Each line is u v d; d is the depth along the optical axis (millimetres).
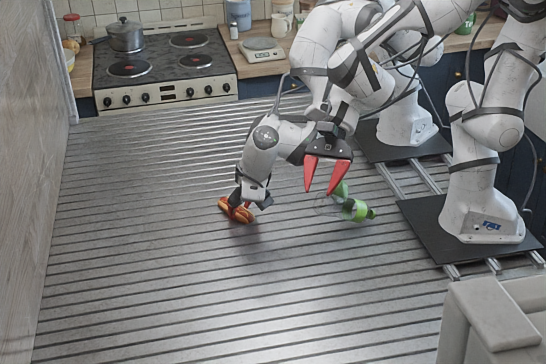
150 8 3058
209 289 1597
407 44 1903
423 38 1503
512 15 1438
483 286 732
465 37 2889
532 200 2807
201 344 1445
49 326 1511
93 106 2648
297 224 1816
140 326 1498
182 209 1904
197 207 1911
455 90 1615
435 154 2077
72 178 2074
